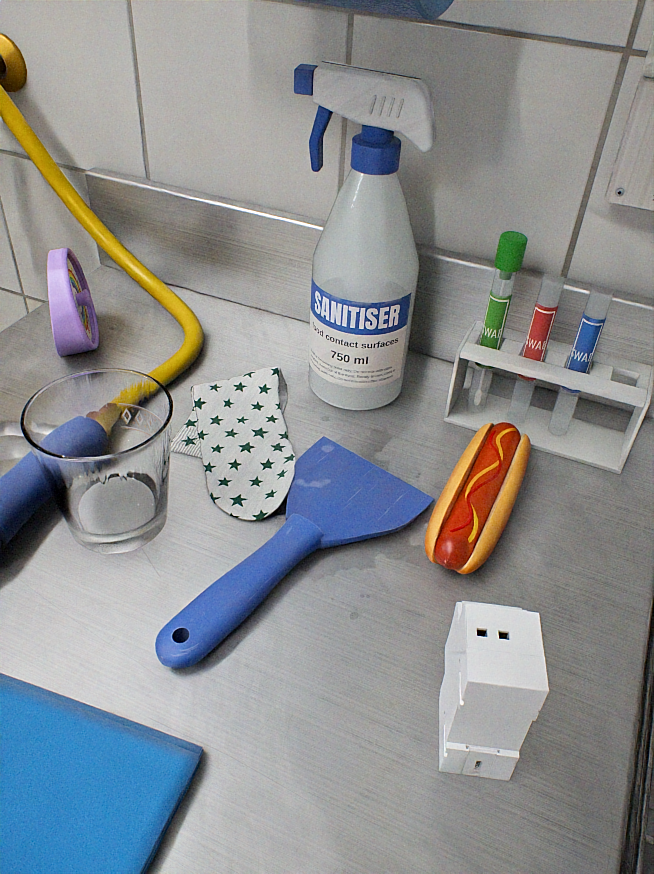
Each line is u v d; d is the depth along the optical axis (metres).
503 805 0.370
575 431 0.597
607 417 0.620
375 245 0.521
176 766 0.367
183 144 0.672
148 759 0.369
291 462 0.538
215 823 0.357
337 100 0.483
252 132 0.637
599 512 0.533
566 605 0.468
